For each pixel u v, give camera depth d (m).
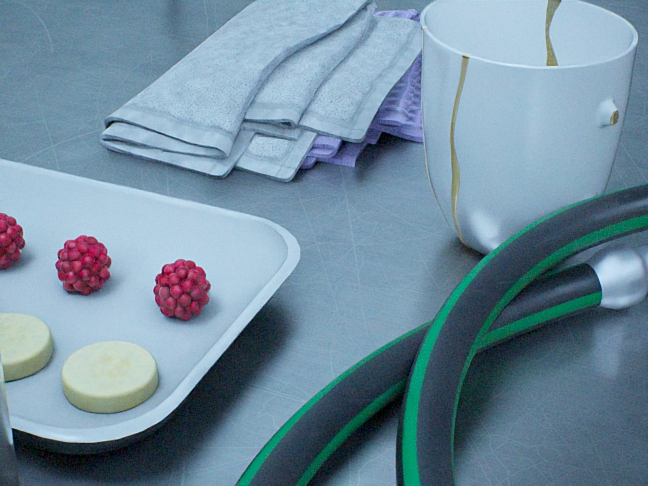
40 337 0.442
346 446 0.415
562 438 0.419
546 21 0.524
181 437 0.418
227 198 0.559
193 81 0.599
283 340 0.467
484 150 0.474
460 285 0.439
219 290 0.484
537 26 0.526
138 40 0.718
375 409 0.419
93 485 0.397
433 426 0.390
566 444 0.417
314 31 0.623
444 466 0.379
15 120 0.626
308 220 0.543
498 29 0.529
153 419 0.395
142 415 0.396
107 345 0.438
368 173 0.581
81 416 0.417
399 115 0.604
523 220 0.488
